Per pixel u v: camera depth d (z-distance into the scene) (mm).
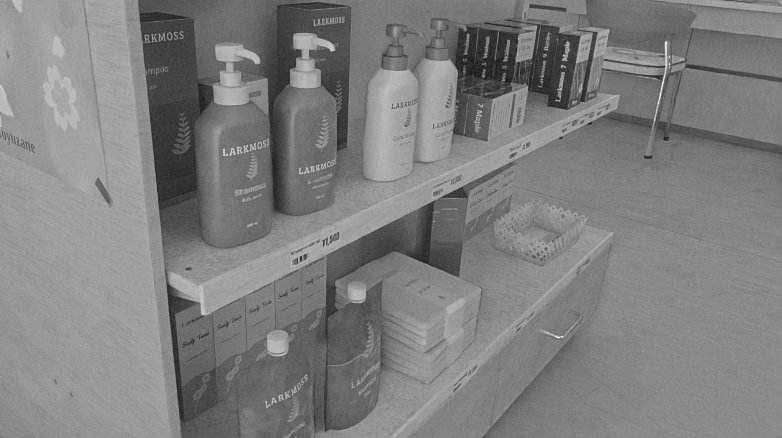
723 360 1611
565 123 1253
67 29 573
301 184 746
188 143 767
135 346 682
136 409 729
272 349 750
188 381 891
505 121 1134
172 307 849
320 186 767
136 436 752
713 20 3144
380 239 1364
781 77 3229
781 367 1598
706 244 2248
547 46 1419
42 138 666
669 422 1388
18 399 1036
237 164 646
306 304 1051
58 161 660
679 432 1361
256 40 931
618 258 2107
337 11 908
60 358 823
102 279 682
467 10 1378
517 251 1473
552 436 1328
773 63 3232
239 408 740
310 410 820
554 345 1445
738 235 2336
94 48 556
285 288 997
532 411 1395
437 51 921
